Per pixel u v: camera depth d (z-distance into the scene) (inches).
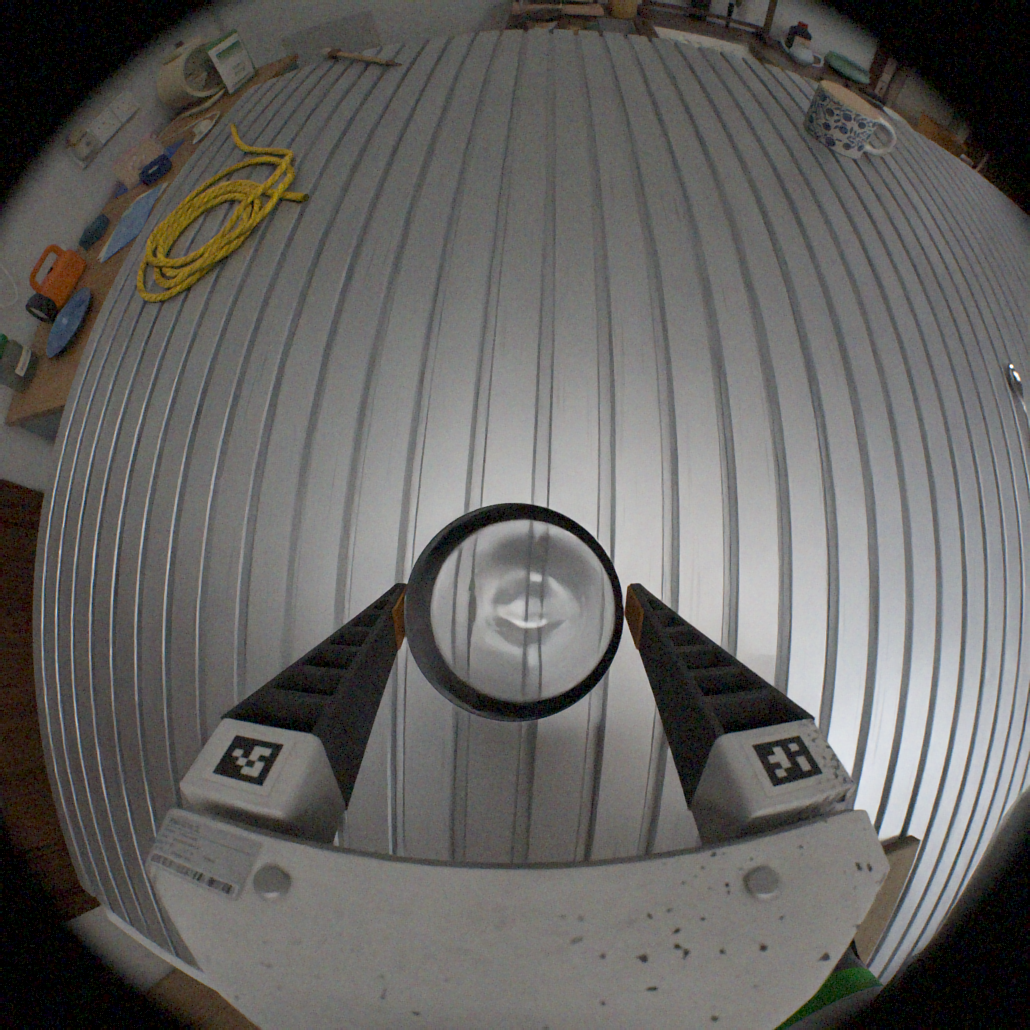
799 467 10.72
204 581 11.46
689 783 3.71
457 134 13.94
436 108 14.55
